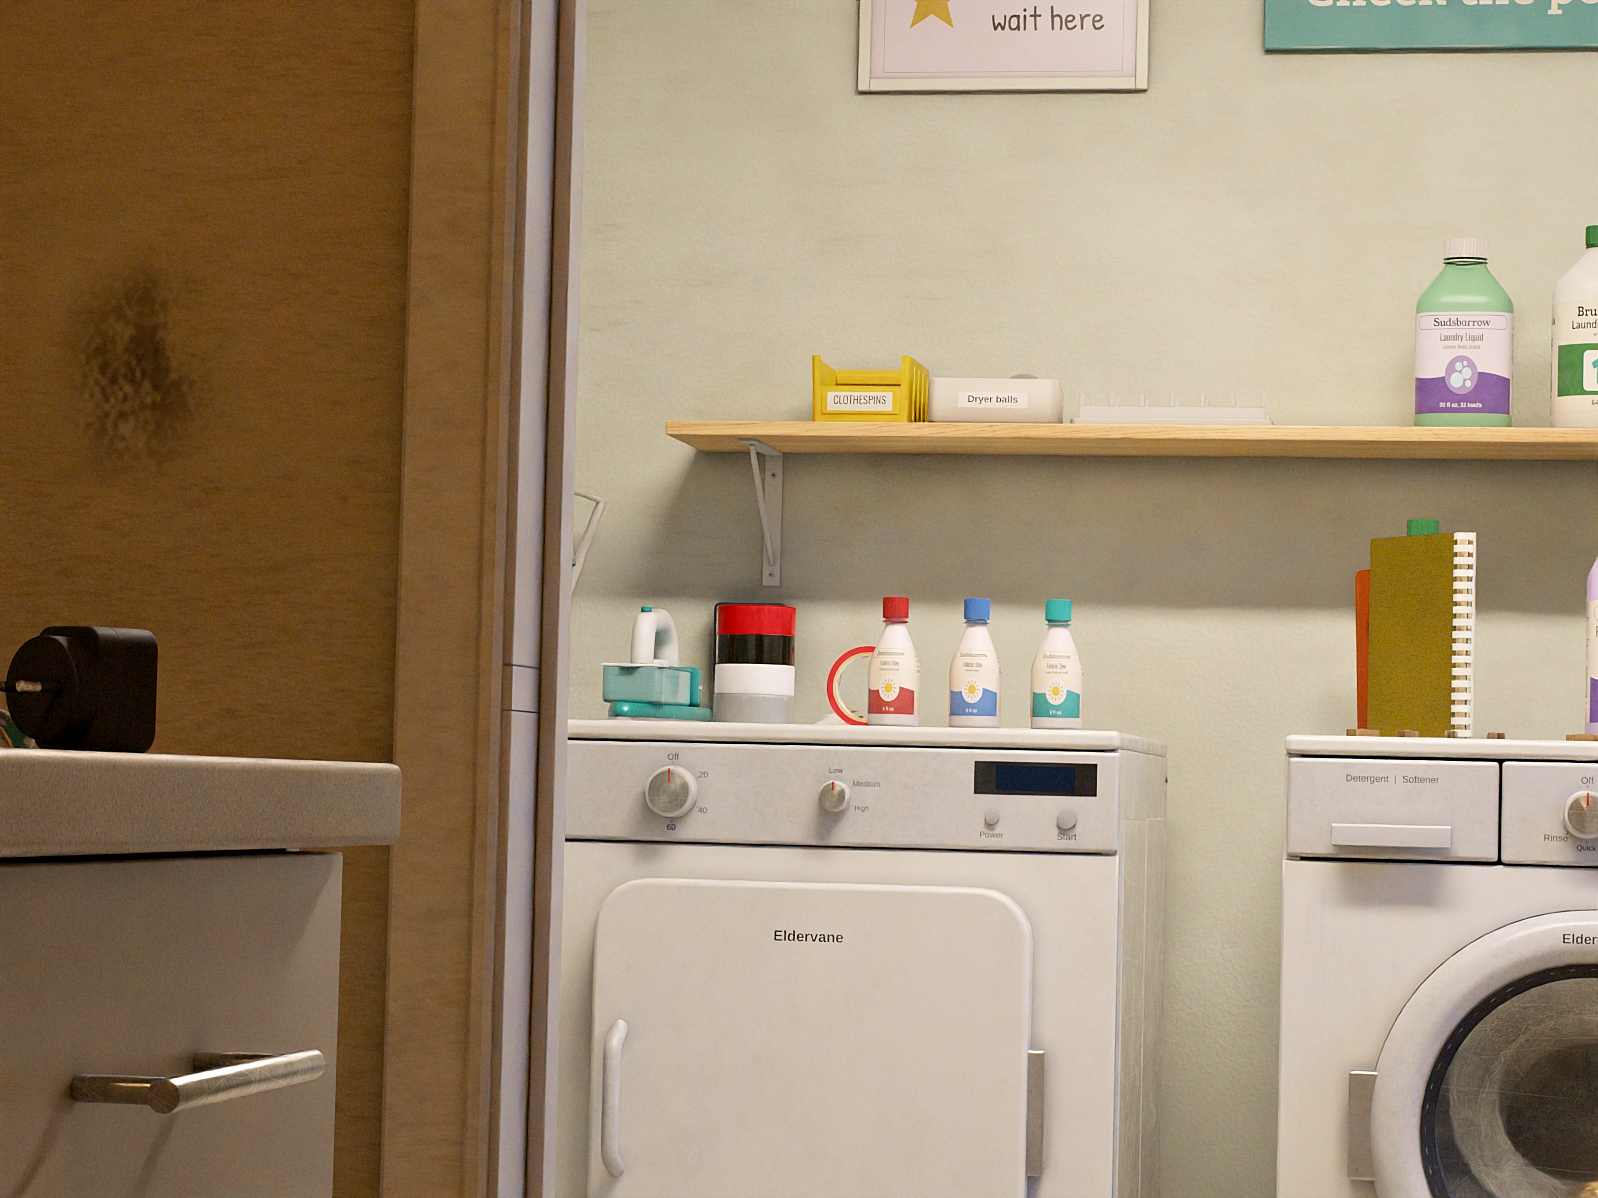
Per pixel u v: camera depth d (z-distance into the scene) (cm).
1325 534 516.2
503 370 231.5
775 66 532.1
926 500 525.3
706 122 533.3
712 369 531.2
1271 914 514.6
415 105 232.6
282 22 235.9
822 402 506.1
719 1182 440.3
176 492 235.4
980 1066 436.0
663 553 531.0
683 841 448.0
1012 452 519.7
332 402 234.1
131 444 236.1
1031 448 513.1
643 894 443.5
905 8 528.6
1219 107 521.6
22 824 120.9
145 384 236.1
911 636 524.7
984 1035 436.2
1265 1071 513.6
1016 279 524.9
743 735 447.1
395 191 234.2
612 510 532.5
